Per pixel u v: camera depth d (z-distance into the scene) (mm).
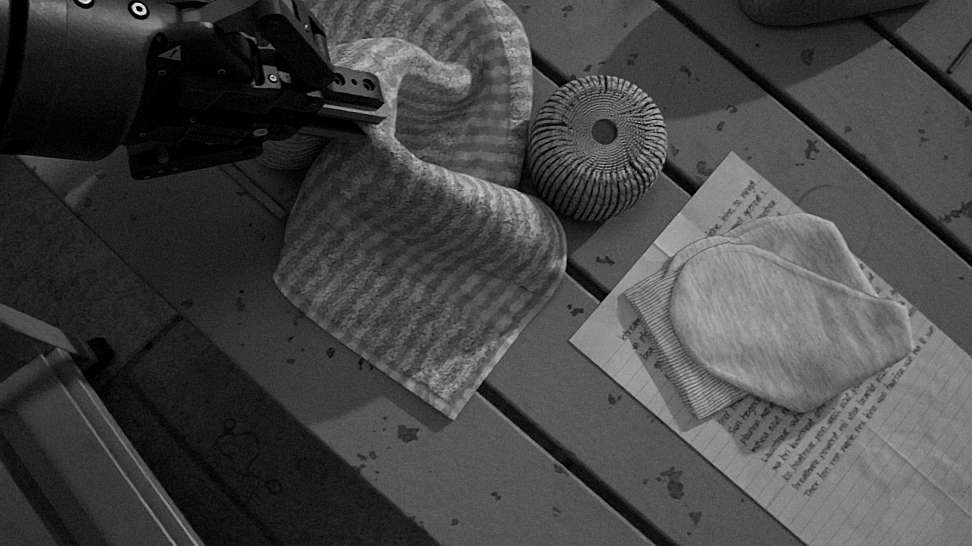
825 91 632
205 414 1279
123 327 1297
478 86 584
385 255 576
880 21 645
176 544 1040
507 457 576
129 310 1302
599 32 633
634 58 630
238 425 1278
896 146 626
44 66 329
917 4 648
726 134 622
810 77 633
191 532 1063
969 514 579
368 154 487
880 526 576
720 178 615
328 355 583
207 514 1253
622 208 566
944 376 596
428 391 578
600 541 568
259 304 588
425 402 580
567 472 576
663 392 587
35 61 326
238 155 449
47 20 328
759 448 582
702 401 582
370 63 483
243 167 605
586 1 637
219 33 370
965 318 605
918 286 608
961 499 581
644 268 602
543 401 583
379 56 492
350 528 1258
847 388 573
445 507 569
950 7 649
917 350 599
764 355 585
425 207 494
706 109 625
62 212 1325
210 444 1271
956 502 580
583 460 577
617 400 585
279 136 440
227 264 592
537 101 621
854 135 626
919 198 620
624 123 541
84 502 1038
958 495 581
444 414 579
